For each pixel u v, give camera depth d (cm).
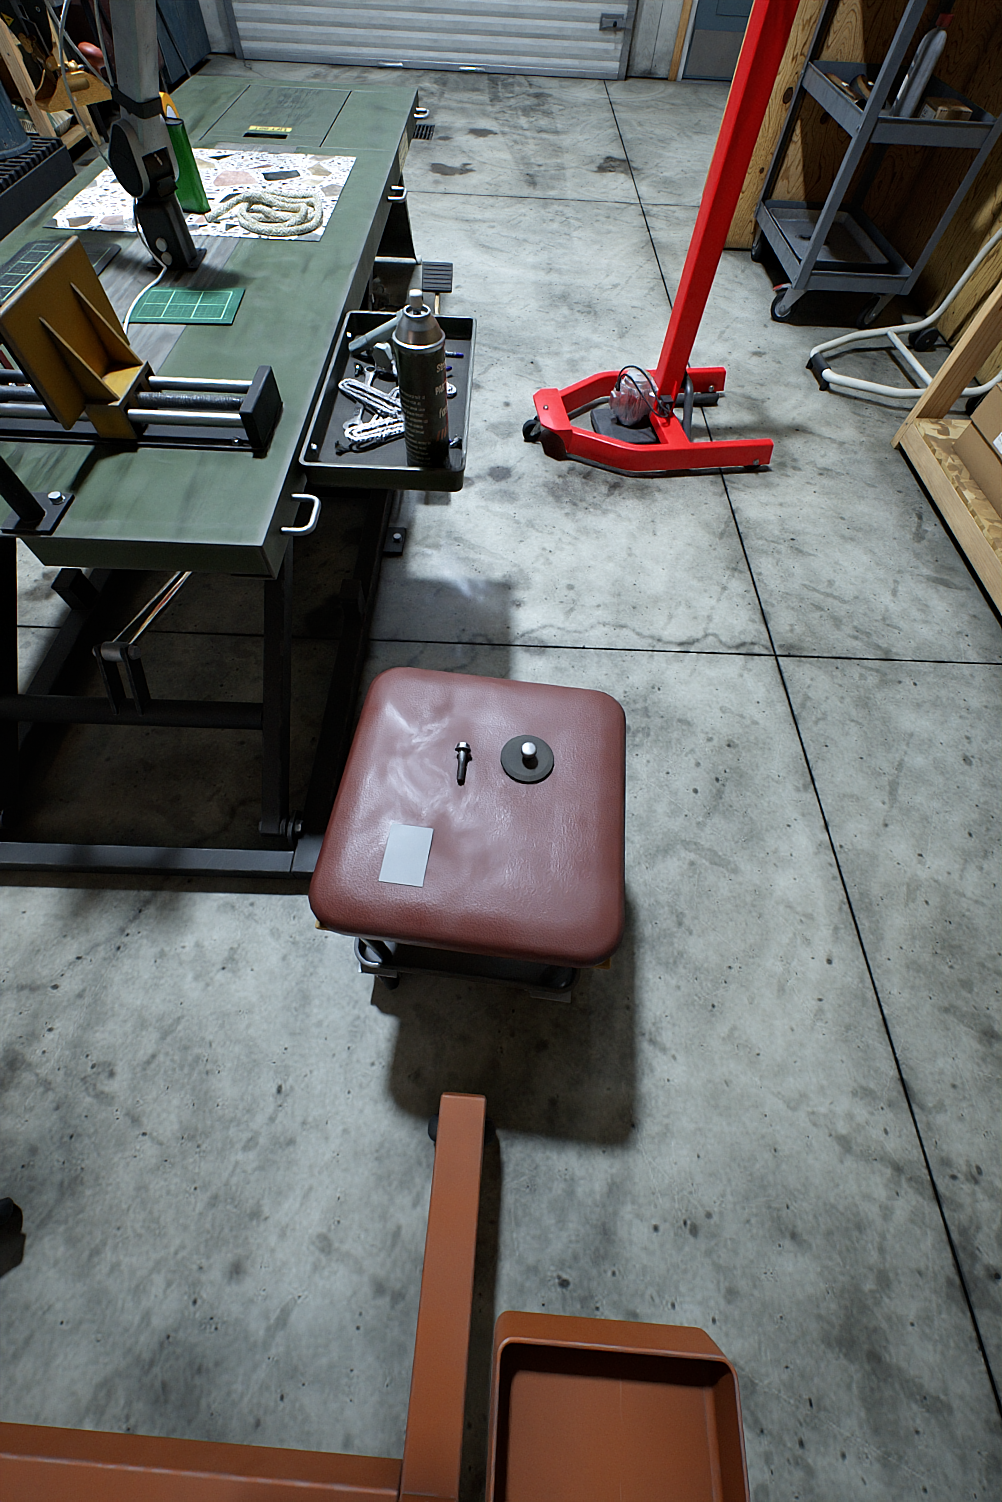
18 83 246.6
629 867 103.7
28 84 246.8
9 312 58.2
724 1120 84.2
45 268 62.7
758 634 134.0
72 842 102.6
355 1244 75.7
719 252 133.5
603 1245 76.5
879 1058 89.1
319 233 109.6
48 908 96.6
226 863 95.3
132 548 66.0
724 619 136.1
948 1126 84.7
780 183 229.5
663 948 96.5
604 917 58.4
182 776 110.1
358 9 370.3
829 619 137.2
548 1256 75.7
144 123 85.0
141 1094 83.5
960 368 154.4
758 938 97.9
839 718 122.3
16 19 85.7
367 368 93.1
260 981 91.8
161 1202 77.2
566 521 152.6
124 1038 87.1
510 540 148.0
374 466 75.3
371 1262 74.8
